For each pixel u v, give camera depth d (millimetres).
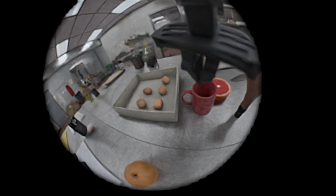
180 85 386
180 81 413
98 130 291
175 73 454
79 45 2392
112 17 2047
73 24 893
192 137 168
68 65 2592
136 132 248
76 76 5978
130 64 3210
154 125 254
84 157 131
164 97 353
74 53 2234
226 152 73
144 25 2611
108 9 1382
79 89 3264
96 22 1707
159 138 205
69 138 235
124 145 207
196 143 147
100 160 144
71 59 2120
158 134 218
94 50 4299
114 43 3539
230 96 200
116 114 365
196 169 81
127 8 1875
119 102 372
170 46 96
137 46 3323
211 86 202
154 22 5541
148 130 243
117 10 1724
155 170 95
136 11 2258
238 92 186
